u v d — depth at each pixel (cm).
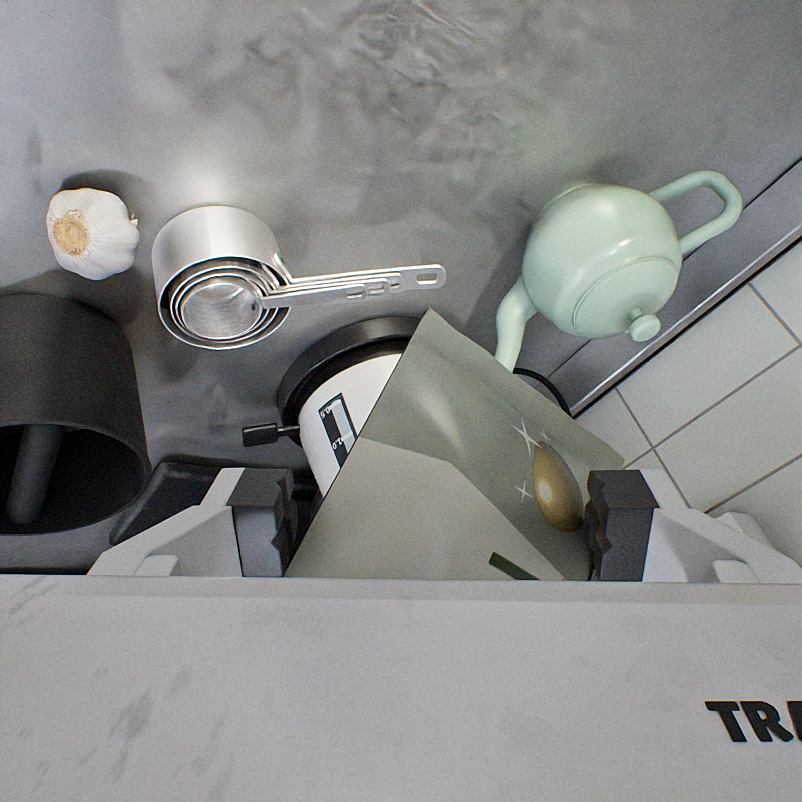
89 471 48.2
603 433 65.5
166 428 57.9
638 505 12.4
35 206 38.1
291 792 6.5
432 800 6.4
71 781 6.6
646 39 41.3
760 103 48.3
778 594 8.9
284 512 14.1
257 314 42.7
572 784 6.5
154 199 40.0
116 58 33.2
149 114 35.9
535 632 8.3
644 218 44.9
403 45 37.0
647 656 7.9
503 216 49.7
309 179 42.1
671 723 7.1
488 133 43.4
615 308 46.1
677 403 60.3
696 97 46.1
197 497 64.3
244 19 33.5
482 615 8.6
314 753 6.8
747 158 52.5
